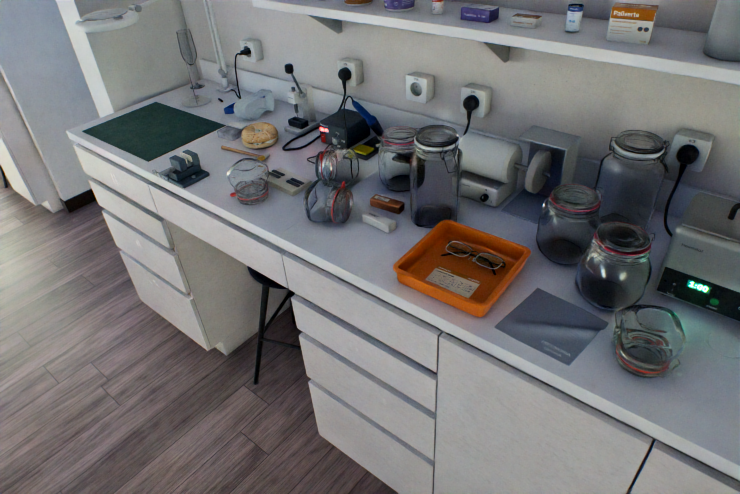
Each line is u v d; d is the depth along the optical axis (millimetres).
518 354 899
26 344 2245
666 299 982
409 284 1042
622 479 886
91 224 2988
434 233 1134
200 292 1896
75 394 2014
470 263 1095
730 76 830
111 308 2402
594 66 1154
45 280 2597
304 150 1569
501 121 1377
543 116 1293
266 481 1689
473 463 1176
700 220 901
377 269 1104
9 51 2580
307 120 1659
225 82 2001
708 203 941
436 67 1421
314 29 1638
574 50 969
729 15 823
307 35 1671
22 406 1980
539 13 1154
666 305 970
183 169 1431
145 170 1528
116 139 1712
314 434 1818
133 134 1736
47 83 2769
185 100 1928
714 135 1067
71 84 2865
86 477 1731
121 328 2293
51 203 3086
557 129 1287
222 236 1419
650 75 1089
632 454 841
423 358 1091
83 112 2969
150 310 2376
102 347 2207
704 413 784
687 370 849
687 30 1005
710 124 1062
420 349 1081
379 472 1550
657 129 1135
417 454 1341
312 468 1716
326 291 1208
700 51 901
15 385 2065
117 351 2184
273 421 1870
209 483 1693
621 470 877
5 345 2247
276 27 1743
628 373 852
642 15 922
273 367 2069
